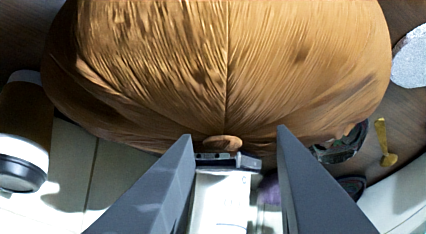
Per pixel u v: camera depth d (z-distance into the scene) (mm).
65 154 548
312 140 356
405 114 461
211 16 285
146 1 300
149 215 87
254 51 283
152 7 298
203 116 326
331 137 369
